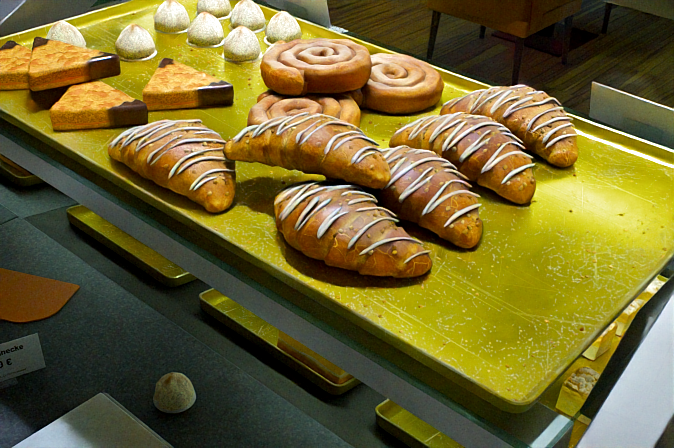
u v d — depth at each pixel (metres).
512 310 0.595
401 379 0.561
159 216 0.703
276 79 0.803
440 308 0.594
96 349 0.975
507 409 0.511
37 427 0.875
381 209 0.633
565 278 0.628
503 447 0.521
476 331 0.575
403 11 4.652
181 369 0.952
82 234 1.185
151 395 0.917
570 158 0.759
